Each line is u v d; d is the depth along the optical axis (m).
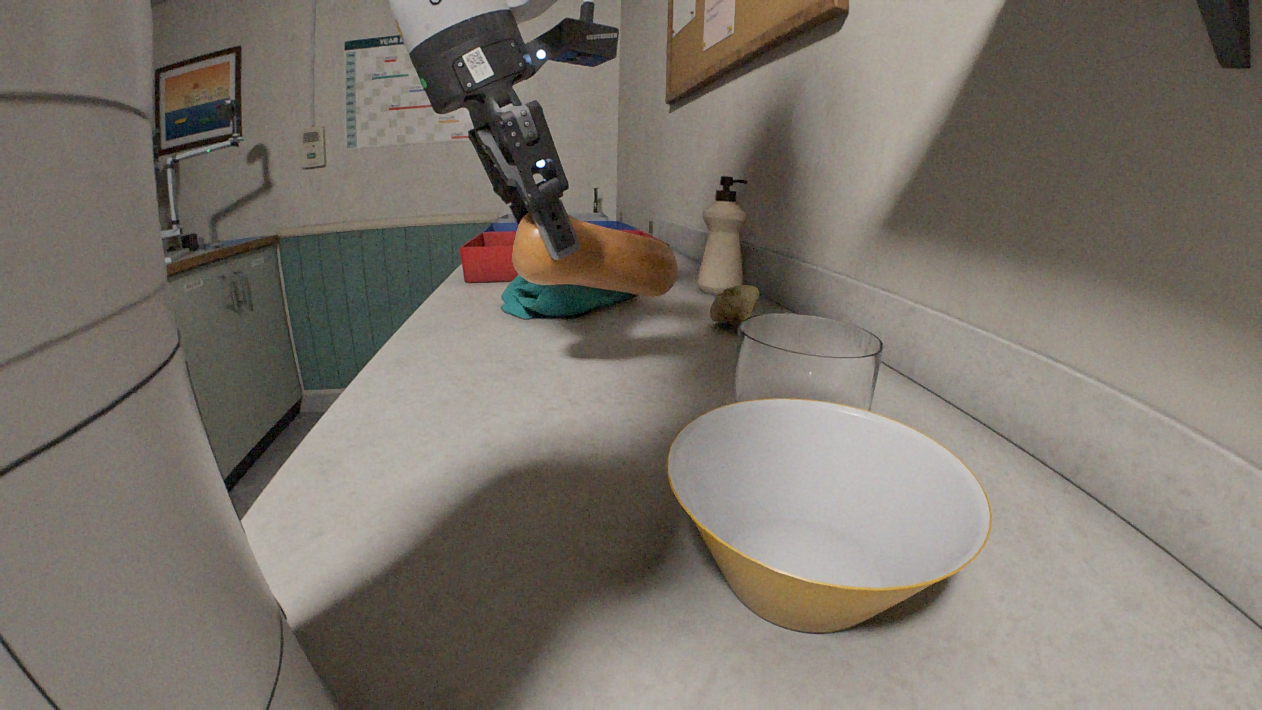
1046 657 0.134
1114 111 0.194
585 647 0.160
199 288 1.347
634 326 0.546
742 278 0.713
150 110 0.054
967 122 0.324
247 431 1.648
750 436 0.229
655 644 0.162
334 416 0.317
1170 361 0.182
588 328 0.534
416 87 1.810
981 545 0.129
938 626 0.160
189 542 0.058
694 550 0.211
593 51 0.295
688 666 0.153
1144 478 0.189
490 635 0.162
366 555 0.194
